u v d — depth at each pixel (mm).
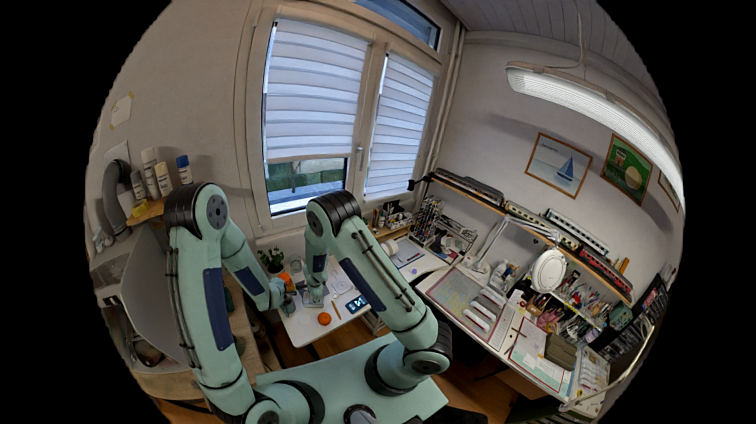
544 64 615
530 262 1074
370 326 1286
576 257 695
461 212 1499
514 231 1154
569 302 709
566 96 291
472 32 814
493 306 961
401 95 890
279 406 176
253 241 775
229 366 133
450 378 1009
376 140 963
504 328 805
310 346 737
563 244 762
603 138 485
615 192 489
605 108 188
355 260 311
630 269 373
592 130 536
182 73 218
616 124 182
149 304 181
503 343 717
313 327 690
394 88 841
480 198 1230
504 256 1249
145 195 253
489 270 1290
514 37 619
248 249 314
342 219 321
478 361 1135
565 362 463
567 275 829
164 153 306
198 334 117
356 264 310
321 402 271
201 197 165
